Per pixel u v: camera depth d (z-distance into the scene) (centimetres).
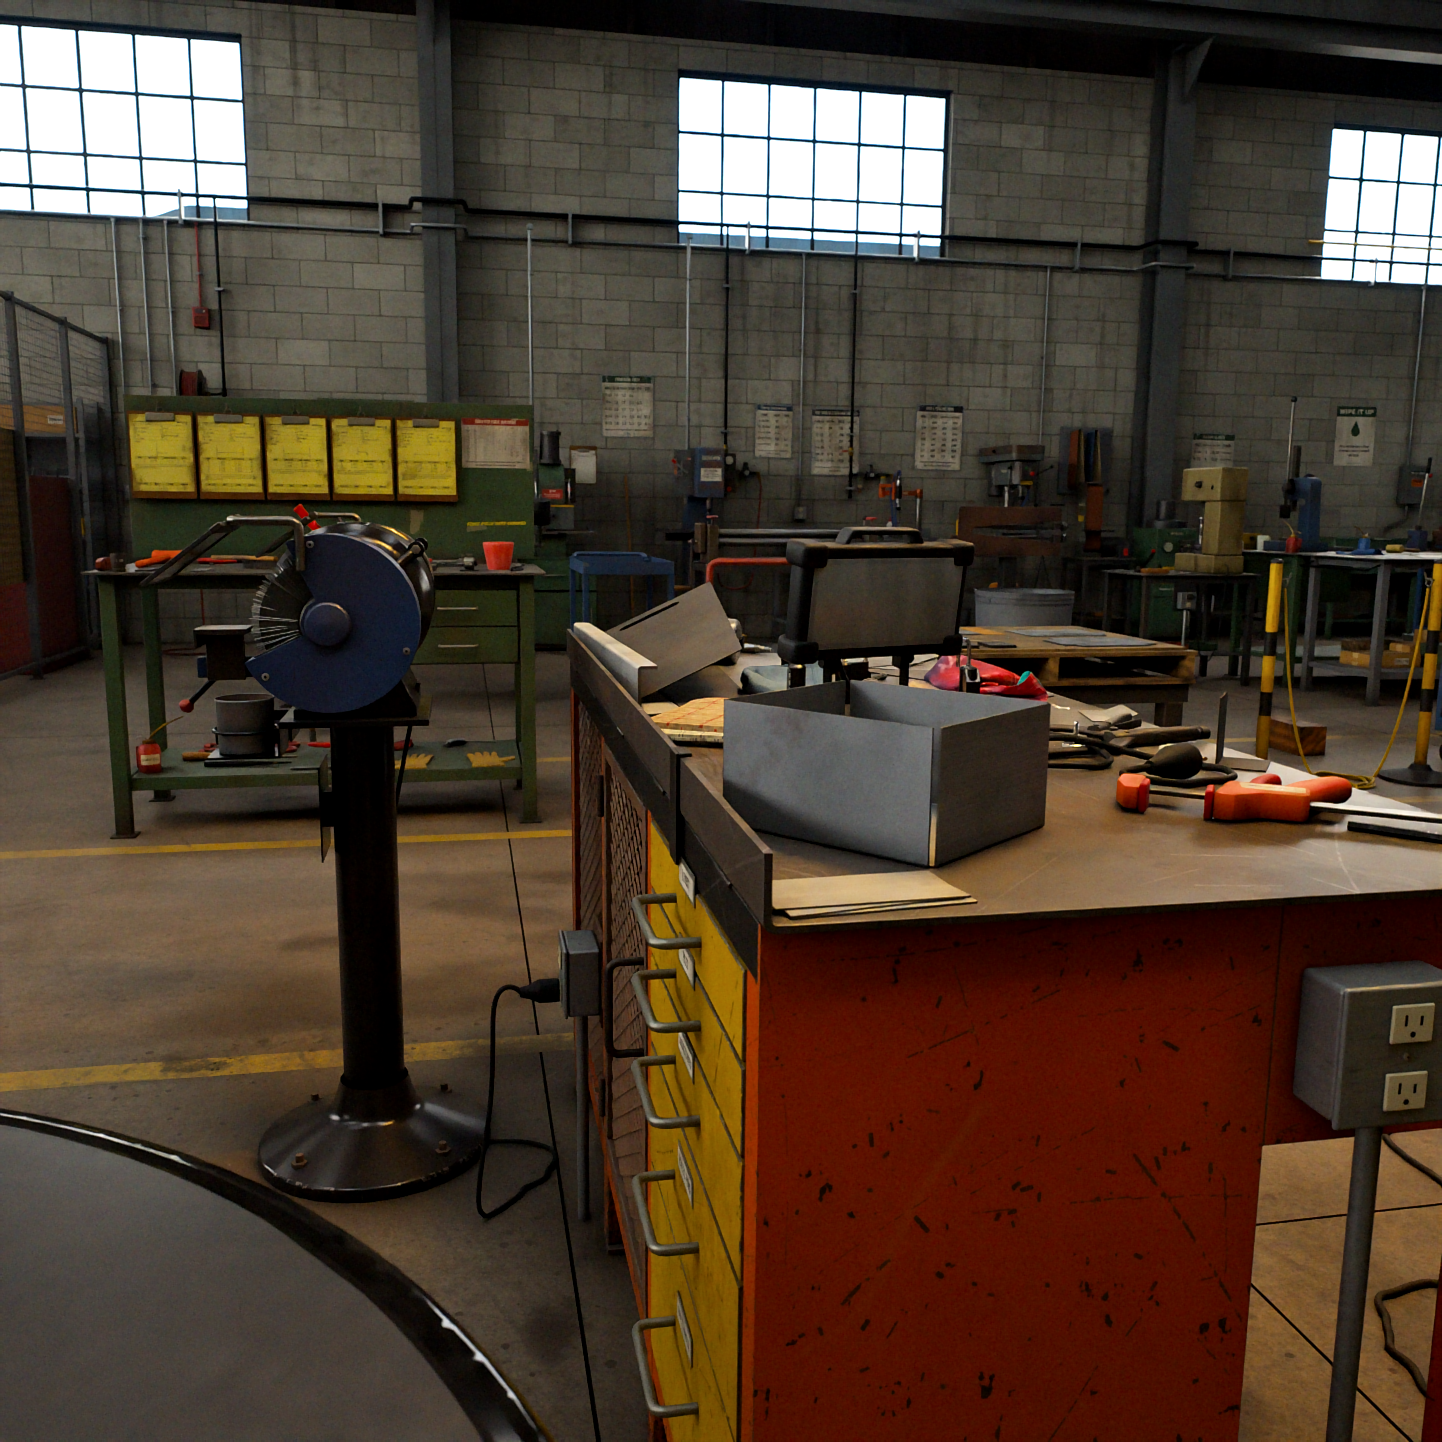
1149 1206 98.1
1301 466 1234.4
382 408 496.6
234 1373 54.4
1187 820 116.3
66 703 732.1
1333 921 97.3
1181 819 116.7
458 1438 50.8
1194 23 1081.4
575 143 1055.4
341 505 499.3
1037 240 1139.0
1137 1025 95.3
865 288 1122.5
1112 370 1180.3
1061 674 599.7
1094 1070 95.2
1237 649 909.1
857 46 1101.6
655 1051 139.7
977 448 1166.5
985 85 1114.9
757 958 89.0
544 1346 175.1
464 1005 294.7
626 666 178.0
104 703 733.6
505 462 509.0
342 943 220.2
